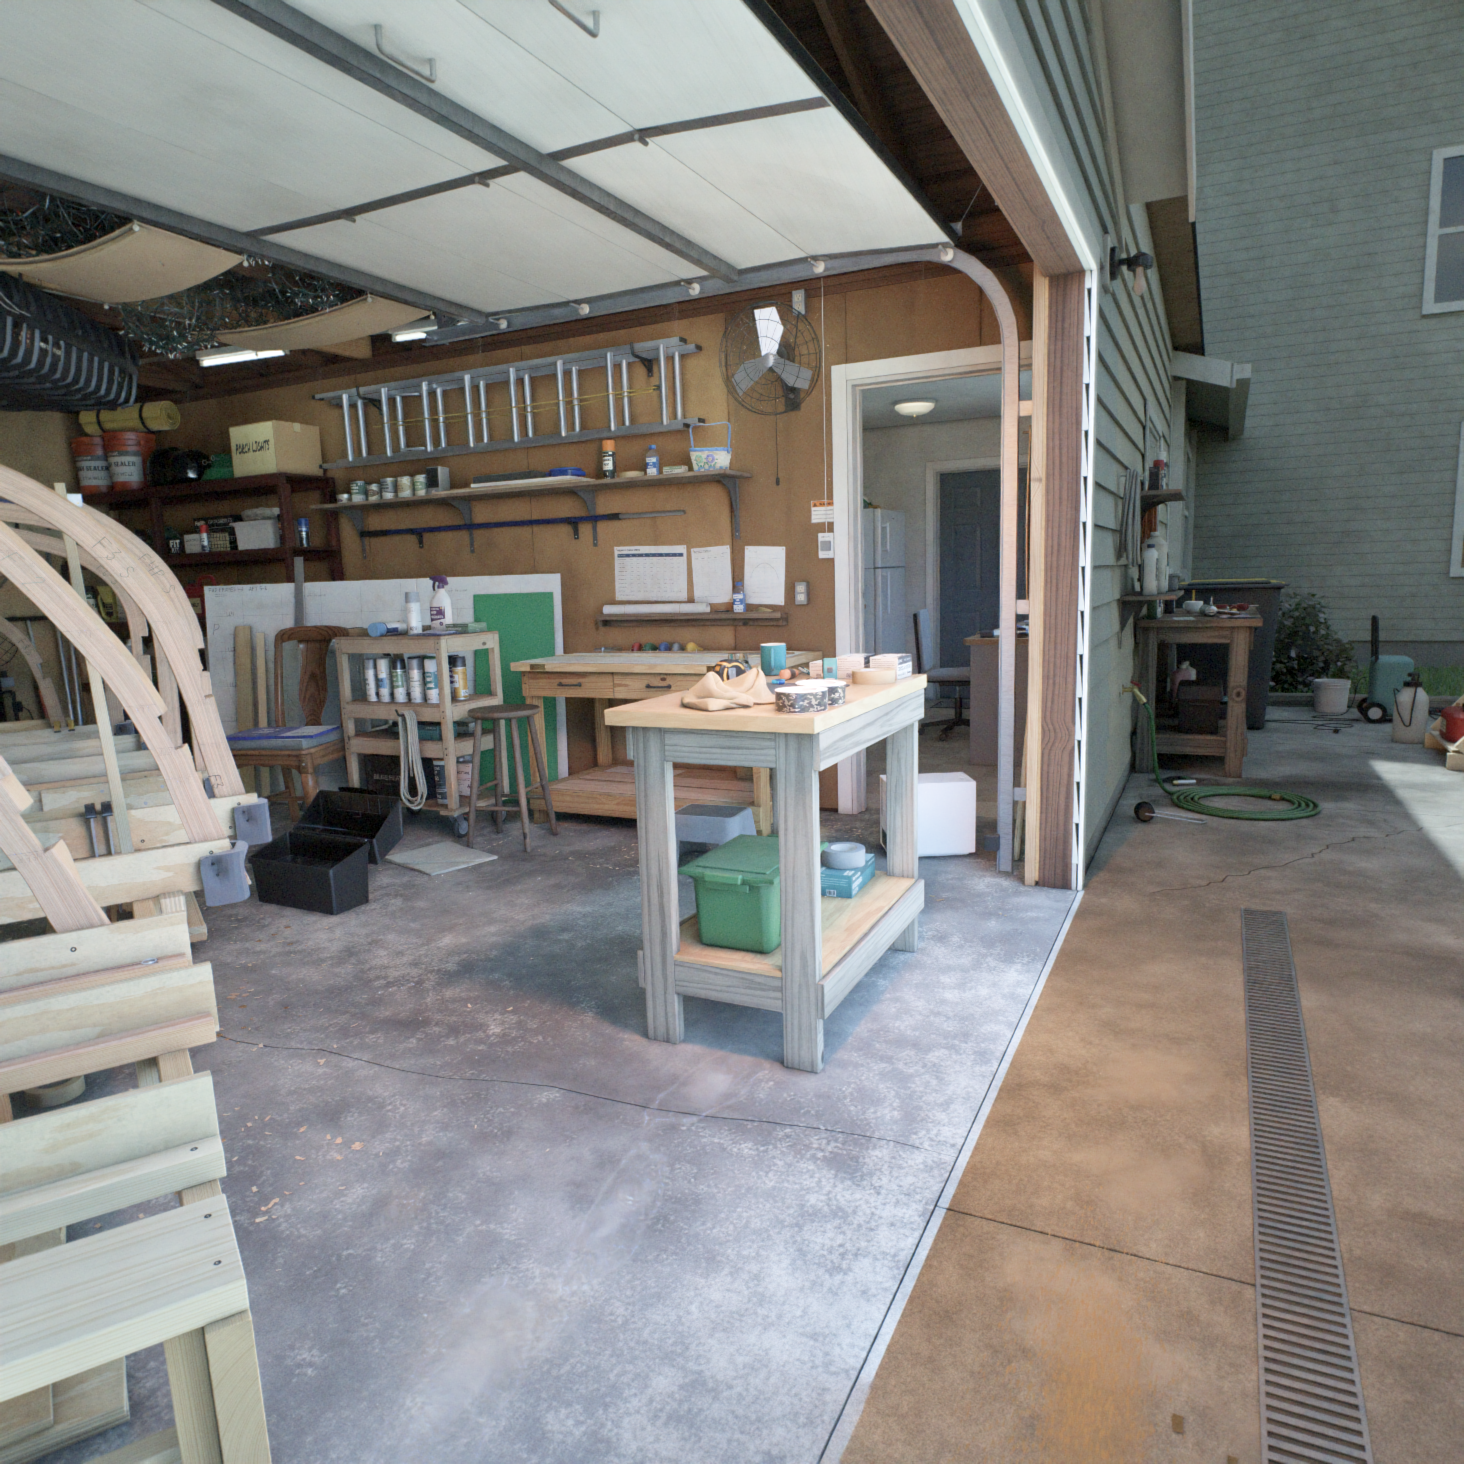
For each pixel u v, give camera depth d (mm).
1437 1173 1882
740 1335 1544
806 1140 2075
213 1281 1057
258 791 5558
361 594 5401
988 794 5191
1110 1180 1902
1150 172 3858
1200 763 5799
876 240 3434
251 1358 1059
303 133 2517
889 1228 1786
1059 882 3634
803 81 2271
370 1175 2000
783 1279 1665
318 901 3635
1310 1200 1814
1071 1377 1440
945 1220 1802
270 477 5717
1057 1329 1533
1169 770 5633
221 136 2514
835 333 4527
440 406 5528
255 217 3094
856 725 2428
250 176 2766
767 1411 1400
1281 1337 1495
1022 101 2074
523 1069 2419
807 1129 2116
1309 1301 1565
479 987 2922
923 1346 1509
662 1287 1656
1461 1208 1778
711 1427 1377
